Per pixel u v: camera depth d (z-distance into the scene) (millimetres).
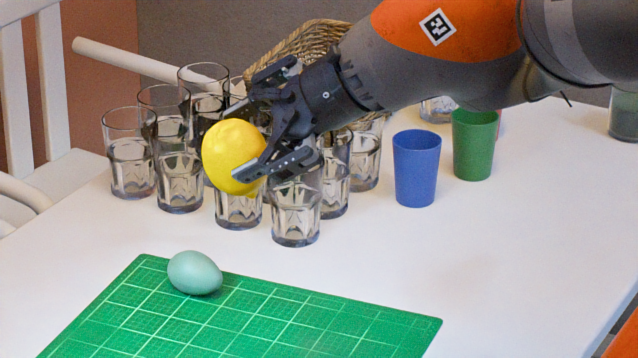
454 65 1485
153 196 2320
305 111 1607
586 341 1901
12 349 1960
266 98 1648
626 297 2001
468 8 1456
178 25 3548
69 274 2124
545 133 2444
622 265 2061
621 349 1281
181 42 3562
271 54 2524
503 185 2291
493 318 1963
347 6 3250
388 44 1512
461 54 1476
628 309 3118
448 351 1901
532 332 1927
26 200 2514
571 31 1320
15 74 2933
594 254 2092
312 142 1593
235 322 1986
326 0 3276
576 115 2498
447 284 2046
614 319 1973
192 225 2233
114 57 2999
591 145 2396
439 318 1966
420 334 1935
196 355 1922
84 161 3087
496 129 2277
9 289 2096
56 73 3028
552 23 1336
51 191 2976
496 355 1886
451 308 1991
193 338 1957
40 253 2181
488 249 2123
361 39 1538
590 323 1936
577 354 1877
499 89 1514
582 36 1313
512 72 1508
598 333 1924
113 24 3543
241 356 1914
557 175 2311
